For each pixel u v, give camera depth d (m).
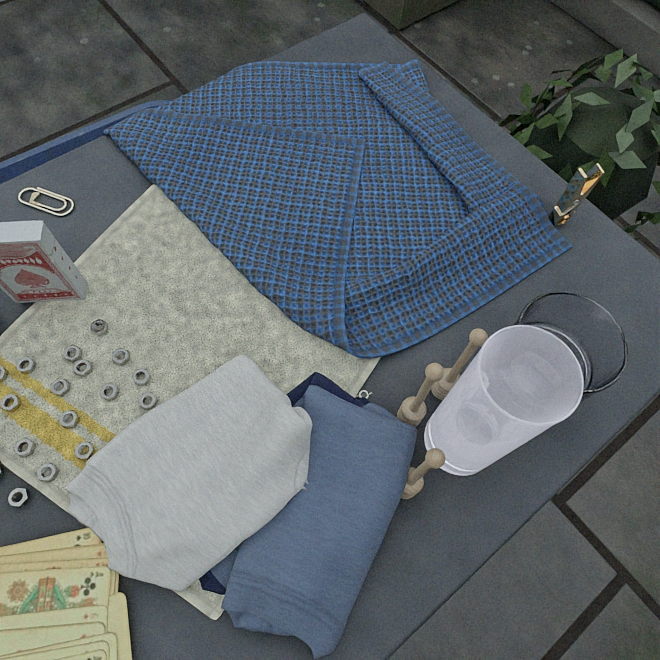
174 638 0.365
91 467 0.389
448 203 0.535
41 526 0.391
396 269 0.471
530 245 0.523
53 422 0.421
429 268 0.484
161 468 0.392
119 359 0.447
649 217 0.762
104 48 1.716
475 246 0.504
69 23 1.759
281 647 0.366
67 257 0.436
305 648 0.366
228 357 0.453
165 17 1.797
